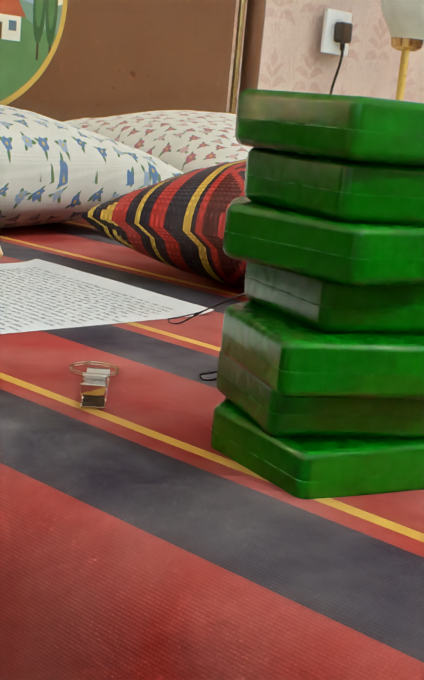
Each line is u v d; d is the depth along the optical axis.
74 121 1.371
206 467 0.412
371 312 0.390
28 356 0.562
